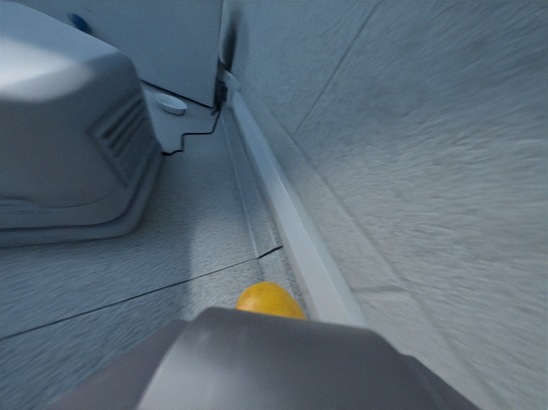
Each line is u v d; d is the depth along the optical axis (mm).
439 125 79
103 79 129
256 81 326
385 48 102
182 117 475
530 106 57
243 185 355
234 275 228
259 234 264
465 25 71
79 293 143
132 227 191
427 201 83
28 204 104
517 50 59
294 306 93
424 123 85
